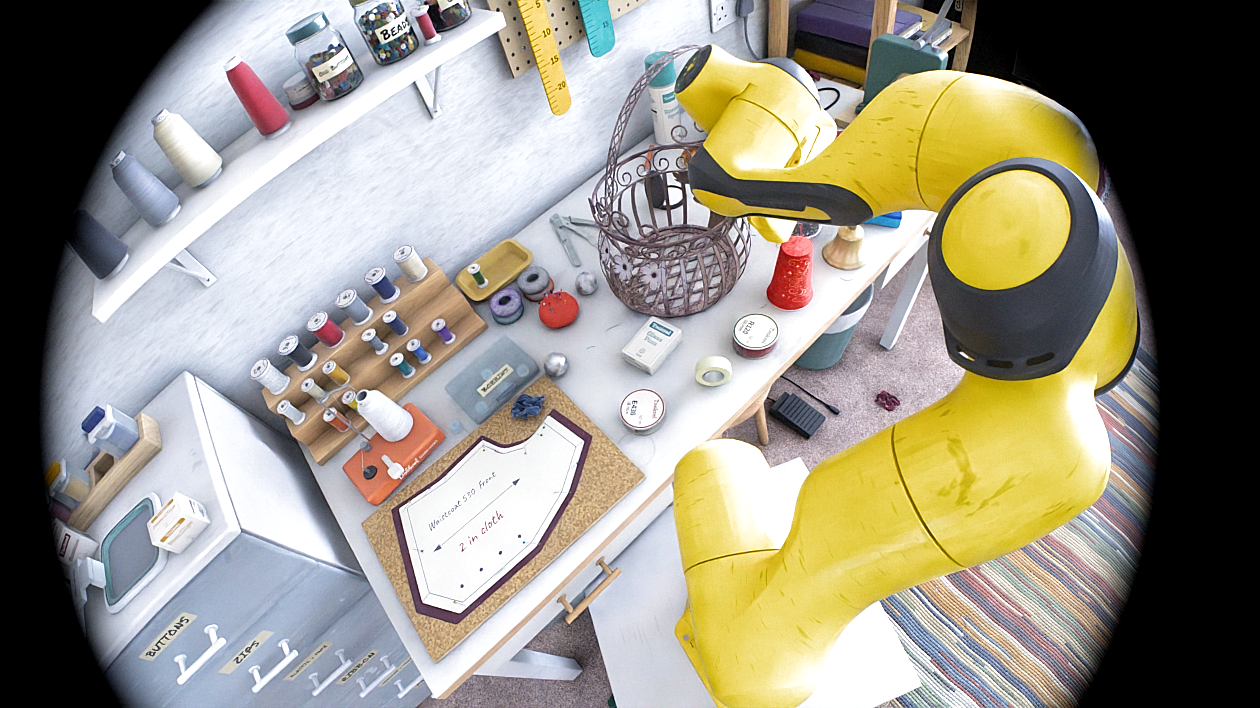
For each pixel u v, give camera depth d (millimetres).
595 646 1324
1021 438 247
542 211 1115
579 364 864
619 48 980
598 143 1101
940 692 1080
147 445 658
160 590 553
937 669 1106
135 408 752
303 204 769
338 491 843
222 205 552
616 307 911
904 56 859
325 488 853
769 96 501
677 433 756
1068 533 1167
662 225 993
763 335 775
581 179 1133
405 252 881
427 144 850
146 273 531
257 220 734
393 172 840
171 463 659
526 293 941
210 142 623
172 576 559
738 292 866
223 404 813
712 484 450
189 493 621
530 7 765
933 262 263
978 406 271
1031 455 243
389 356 902
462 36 622
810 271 769
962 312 248
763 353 780
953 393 296
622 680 727
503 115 912
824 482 350
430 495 782
